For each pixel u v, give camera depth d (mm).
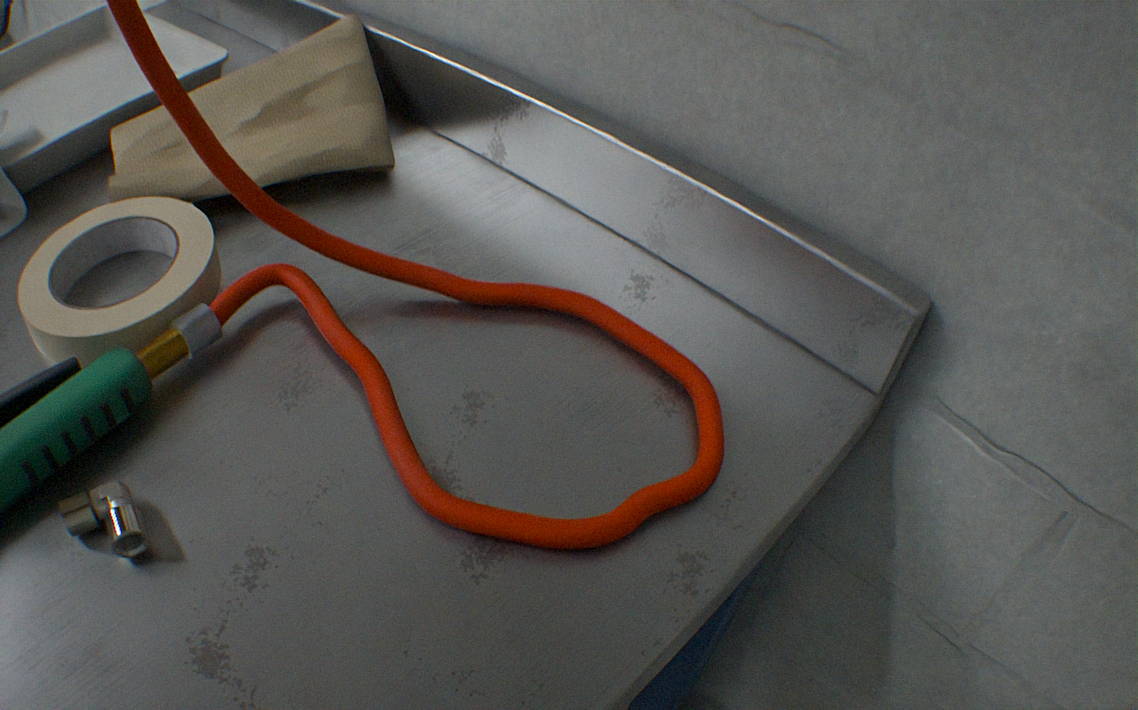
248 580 316
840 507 504
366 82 518
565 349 418
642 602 327
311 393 385
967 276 362
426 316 426
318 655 298
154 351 365
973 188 335
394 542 335
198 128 345
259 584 315
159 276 433
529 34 470
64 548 312
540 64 478
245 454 357
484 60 508
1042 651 436
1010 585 433
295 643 300
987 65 298
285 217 394
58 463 330
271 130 503
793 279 414
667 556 342
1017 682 463
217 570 317
